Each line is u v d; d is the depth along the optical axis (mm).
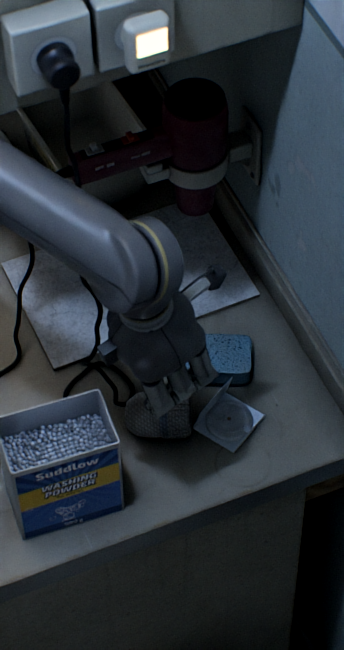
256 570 2054
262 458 1887
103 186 2106
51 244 1517
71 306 2034
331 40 1608
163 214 2133
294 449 1894
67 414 1791
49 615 1915
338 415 1924
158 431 1876
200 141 1851
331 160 1720
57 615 1924
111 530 1828
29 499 1754
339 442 1899
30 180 1510
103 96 2213
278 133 1856
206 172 1896
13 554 1810
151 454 1894
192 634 2124
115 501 1820
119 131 2202
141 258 1494
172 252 1516
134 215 2143
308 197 1830
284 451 1892
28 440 1781
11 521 1839
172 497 1854
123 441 1907
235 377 1939
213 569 2000
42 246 1527
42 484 1739
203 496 1854
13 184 1507
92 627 1987
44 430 1790
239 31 1636
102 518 1838
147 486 1865
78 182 1612
